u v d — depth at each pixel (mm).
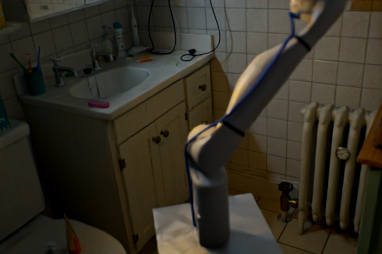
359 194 1731
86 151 1621
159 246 1109
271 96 932
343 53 1722
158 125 1753
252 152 2194
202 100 2058
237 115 929
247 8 1857
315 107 1739
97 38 2036
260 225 1153
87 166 1662
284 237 1975
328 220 1879
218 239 1083
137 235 1760
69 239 1324
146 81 1714
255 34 1892
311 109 1723
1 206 1477
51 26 1783
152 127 1717
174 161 1926
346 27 1671
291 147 2054
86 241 1419
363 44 1666
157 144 1772
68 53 1892
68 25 1863
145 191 1758
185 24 2066
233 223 1170
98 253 1360
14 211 1532
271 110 2022
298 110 1945
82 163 1671
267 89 915
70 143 1654
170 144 1872
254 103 923
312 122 1729
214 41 2021
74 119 1572
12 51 1640
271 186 2208
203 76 2039
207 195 1017
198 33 2049
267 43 1880
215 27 1984
